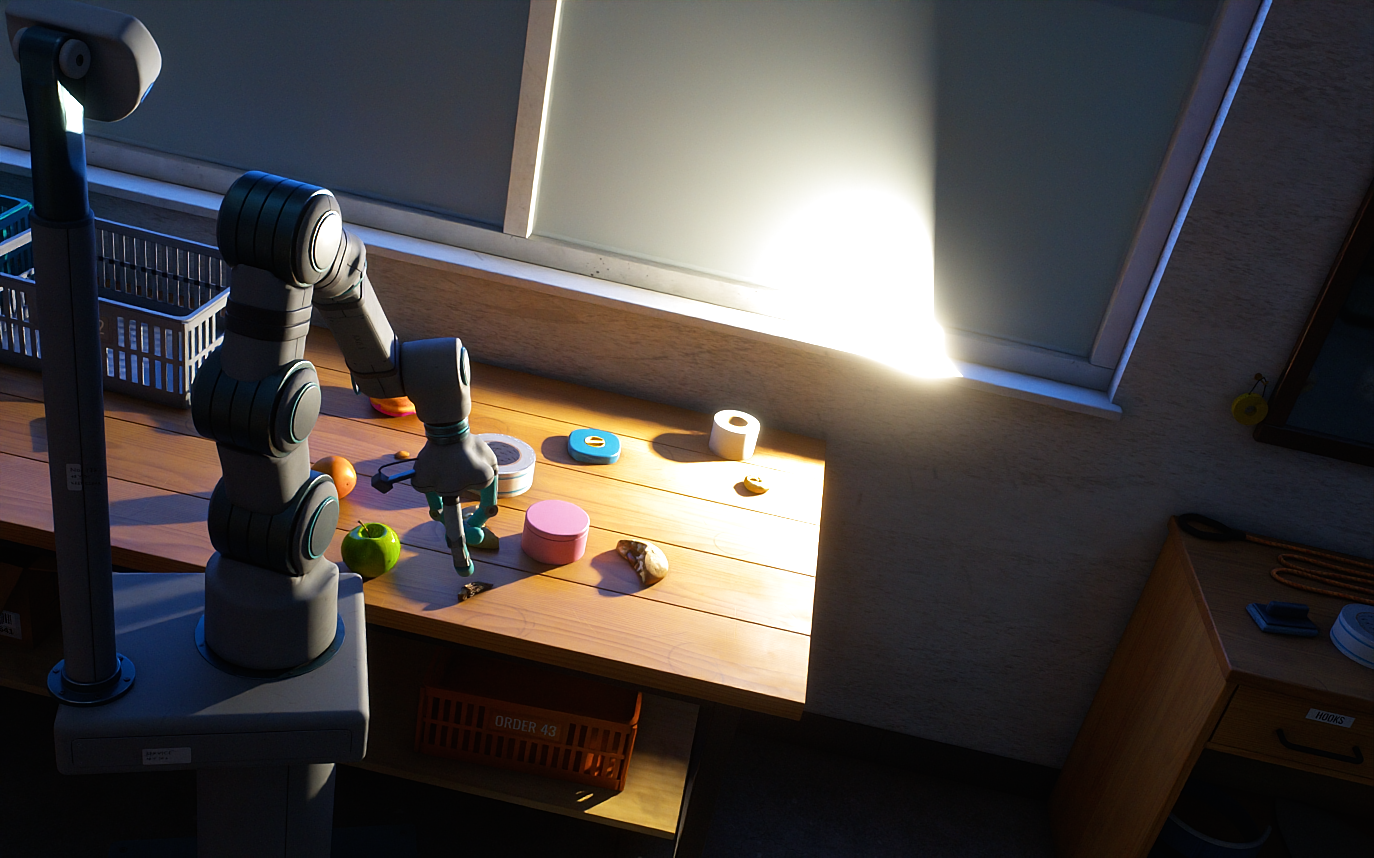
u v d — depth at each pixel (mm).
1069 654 2678
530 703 2314
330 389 2290
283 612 1446
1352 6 2016
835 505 2572
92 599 1341
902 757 2858
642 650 1817
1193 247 2232
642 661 1796
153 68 1120
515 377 2462
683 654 1826
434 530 1975
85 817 2347
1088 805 2595
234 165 2473
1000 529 2553
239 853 1592
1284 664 2098
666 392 2495
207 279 2354
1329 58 2057
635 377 2488
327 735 1453
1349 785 2733
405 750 2386
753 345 2424
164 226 2454
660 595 1939
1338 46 2047
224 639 1467
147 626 1515
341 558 1870
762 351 2428
